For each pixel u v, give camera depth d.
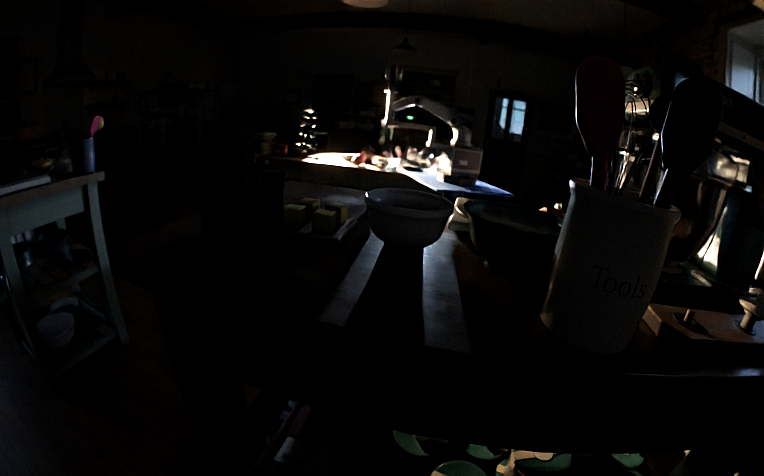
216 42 5.809
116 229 2.680
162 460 0.839
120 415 0.947
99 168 3.458
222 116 6.614
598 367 0.259
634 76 0.420
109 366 1.163
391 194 0.544
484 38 4.686
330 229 0.493
